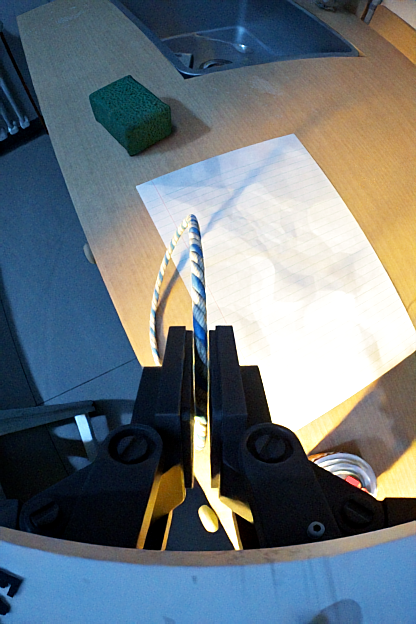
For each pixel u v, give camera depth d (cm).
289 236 26.0
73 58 30.4
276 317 24.6
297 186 27.0
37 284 116.8
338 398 23.5
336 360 24.1
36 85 29.3
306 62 31.3
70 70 29.8
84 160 26.9
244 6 45.2
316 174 27.4
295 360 24.0
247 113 28.7
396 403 23.6
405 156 28.8
